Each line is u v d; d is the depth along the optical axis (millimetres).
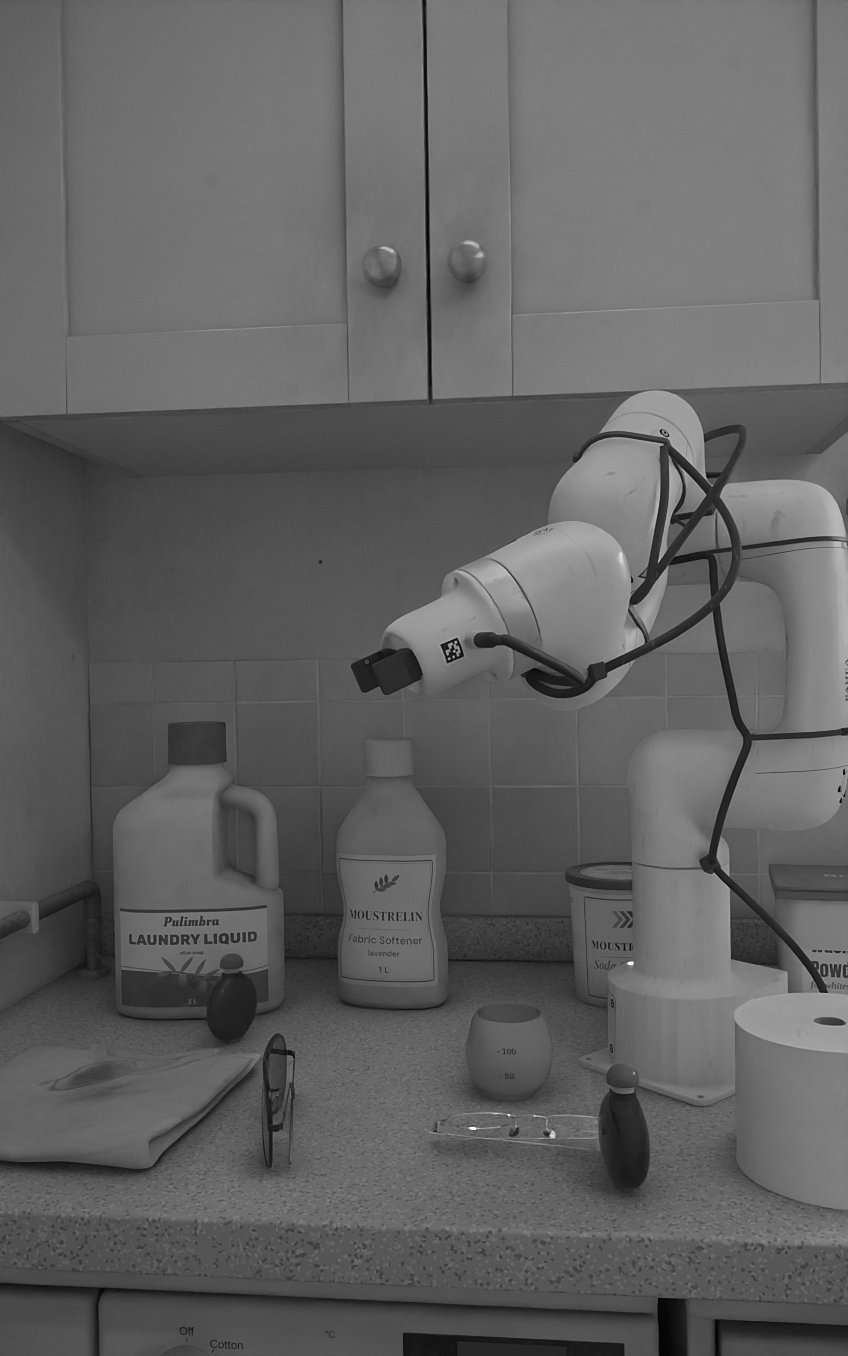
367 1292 729
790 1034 719
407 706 1288
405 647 672
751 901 871
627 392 949
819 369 929
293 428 1067
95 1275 749
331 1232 679
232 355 982
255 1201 708
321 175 979
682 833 895
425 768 1287
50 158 997
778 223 939
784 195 938
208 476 1317
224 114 988
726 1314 702
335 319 980
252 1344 734
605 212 954
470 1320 719
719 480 761
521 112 960
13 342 1004
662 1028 877
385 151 965
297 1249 682
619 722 1263
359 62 966
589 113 954
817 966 1056
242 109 986
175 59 992
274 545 1309
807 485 858
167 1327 740
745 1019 750
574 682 670
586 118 954
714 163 943
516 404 982
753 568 870
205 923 1073
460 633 657
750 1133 728
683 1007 872
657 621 1264
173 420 1025
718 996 877
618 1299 712
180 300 995
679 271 948
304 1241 681
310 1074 928
